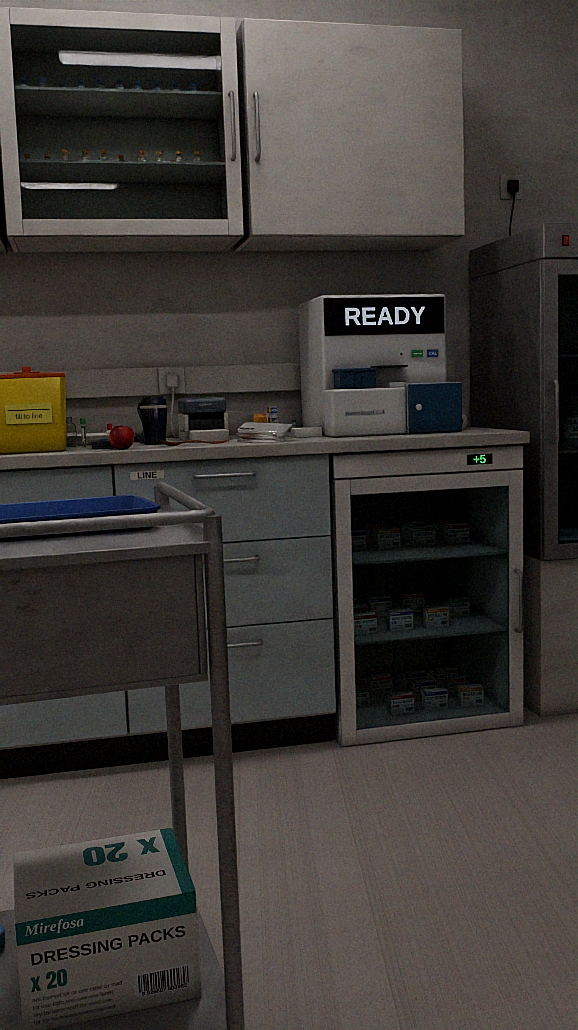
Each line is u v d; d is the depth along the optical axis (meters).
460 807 2.349
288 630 2.686
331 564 2.691
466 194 3.267
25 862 1.380
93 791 2.518
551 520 2.858
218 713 1.173
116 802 2.446
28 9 2.590
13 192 2.639
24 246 2.838
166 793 2.491
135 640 1.153
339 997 1.631
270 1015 1.590
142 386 3.056
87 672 1.140
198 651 1.178
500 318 3.057
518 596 2.831
